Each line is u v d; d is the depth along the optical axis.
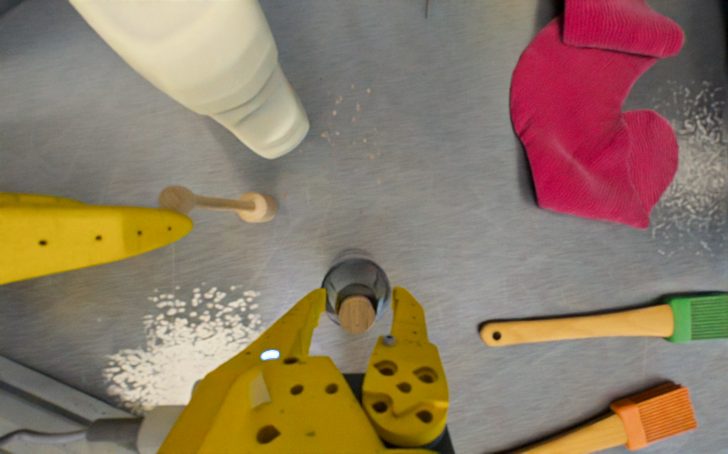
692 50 0.229
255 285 0.219
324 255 0.220
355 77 0.217
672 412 0.228
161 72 0.075
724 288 0.237
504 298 0.228
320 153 0.217
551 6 0.222
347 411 0.061
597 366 0.234
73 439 0.074
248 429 0.058
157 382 0.217
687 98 0.230
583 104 0.220
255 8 0.080
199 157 0.213
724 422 0.241
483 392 0.230
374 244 0.222
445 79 0.220
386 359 0.076
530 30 0.222
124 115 0.210
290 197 0.218
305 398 0.064
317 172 0.218
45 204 0.073
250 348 0.098
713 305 0.226
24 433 0.074
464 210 0.224
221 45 0.077
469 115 0.222
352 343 0.224
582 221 0.229
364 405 0.065
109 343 0.215
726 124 0.232
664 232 0.233
